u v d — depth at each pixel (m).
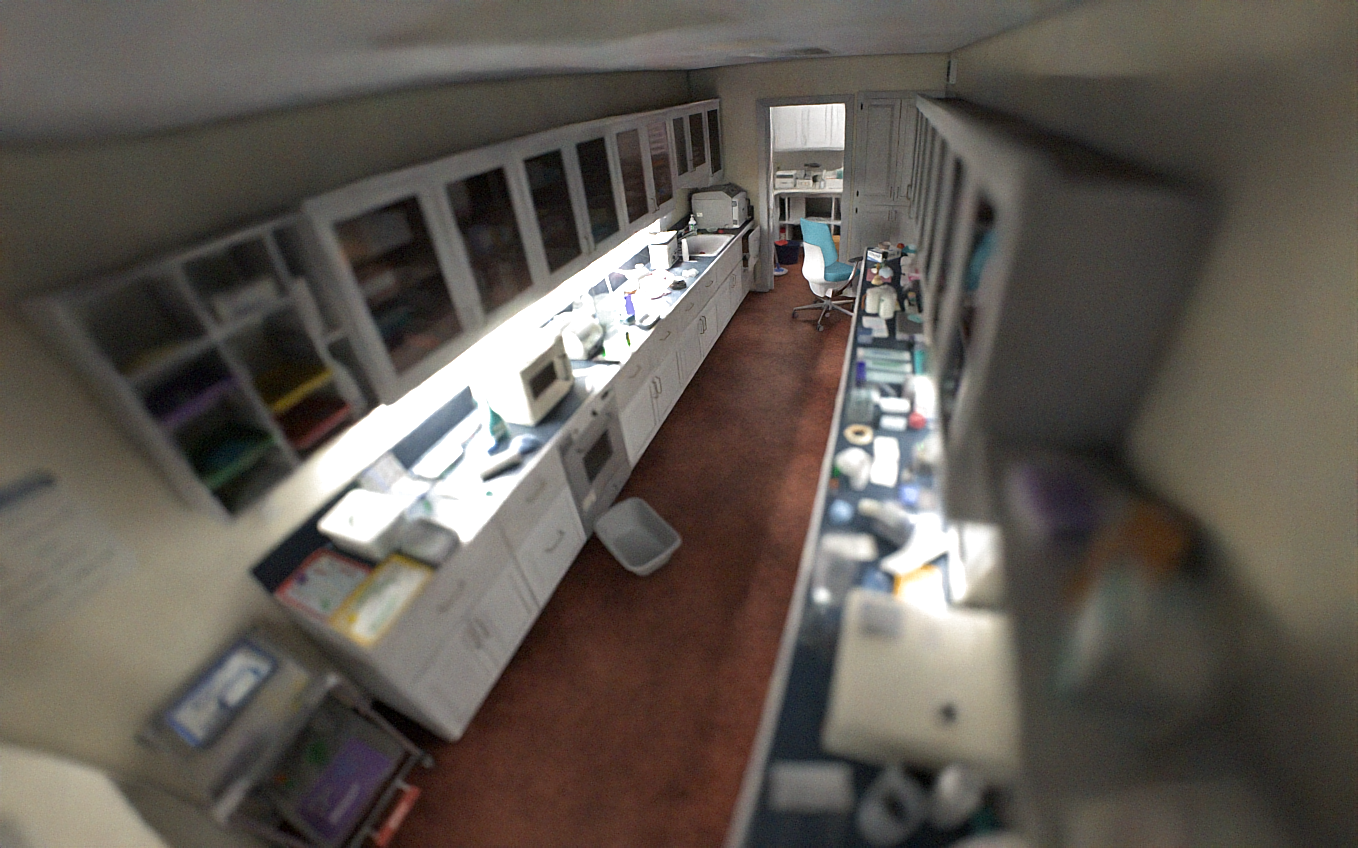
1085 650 0.510
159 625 1.346
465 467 2.259
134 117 0.953
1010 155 0.757
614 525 2.925
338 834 1.492
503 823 1.734
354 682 2.099
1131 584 0.502
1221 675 0.401
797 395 3.973
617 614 2.509
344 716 1.874
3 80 0.599
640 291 3.862
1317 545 0.419
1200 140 0.651
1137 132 0.844
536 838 1.685
